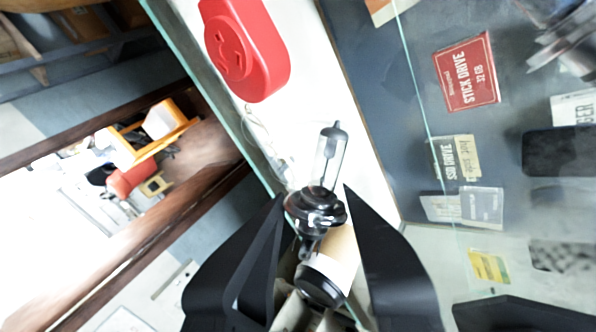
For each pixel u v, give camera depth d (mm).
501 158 500
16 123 1229
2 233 5092
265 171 385
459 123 503
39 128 1286
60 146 1344
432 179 626
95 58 1471
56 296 1624
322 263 256
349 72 569
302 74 473
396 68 505
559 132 269
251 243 109
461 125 503
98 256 1924
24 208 6186
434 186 636
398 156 640
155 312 1632
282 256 2430
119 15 1385
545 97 401
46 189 6471
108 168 4237
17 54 1106
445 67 288
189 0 317
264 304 118
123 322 1496
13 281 3792
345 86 586
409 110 545
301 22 479
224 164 2477
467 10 388
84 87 1427
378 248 87
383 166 691
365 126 642
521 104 425
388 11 413
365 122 634
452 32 416
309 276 249
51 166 1644
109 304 1459
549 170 297
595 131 251
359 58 535
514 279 531
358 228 100
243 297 122
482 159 523
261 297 118
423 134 562
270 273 125
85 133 1419
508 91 424
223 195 2025
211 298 87
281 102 428
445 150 532
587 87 367
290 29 455
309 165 474
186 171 3670
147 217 2199
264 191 2357
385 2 407
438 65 291
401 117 567
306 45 487
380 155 672
